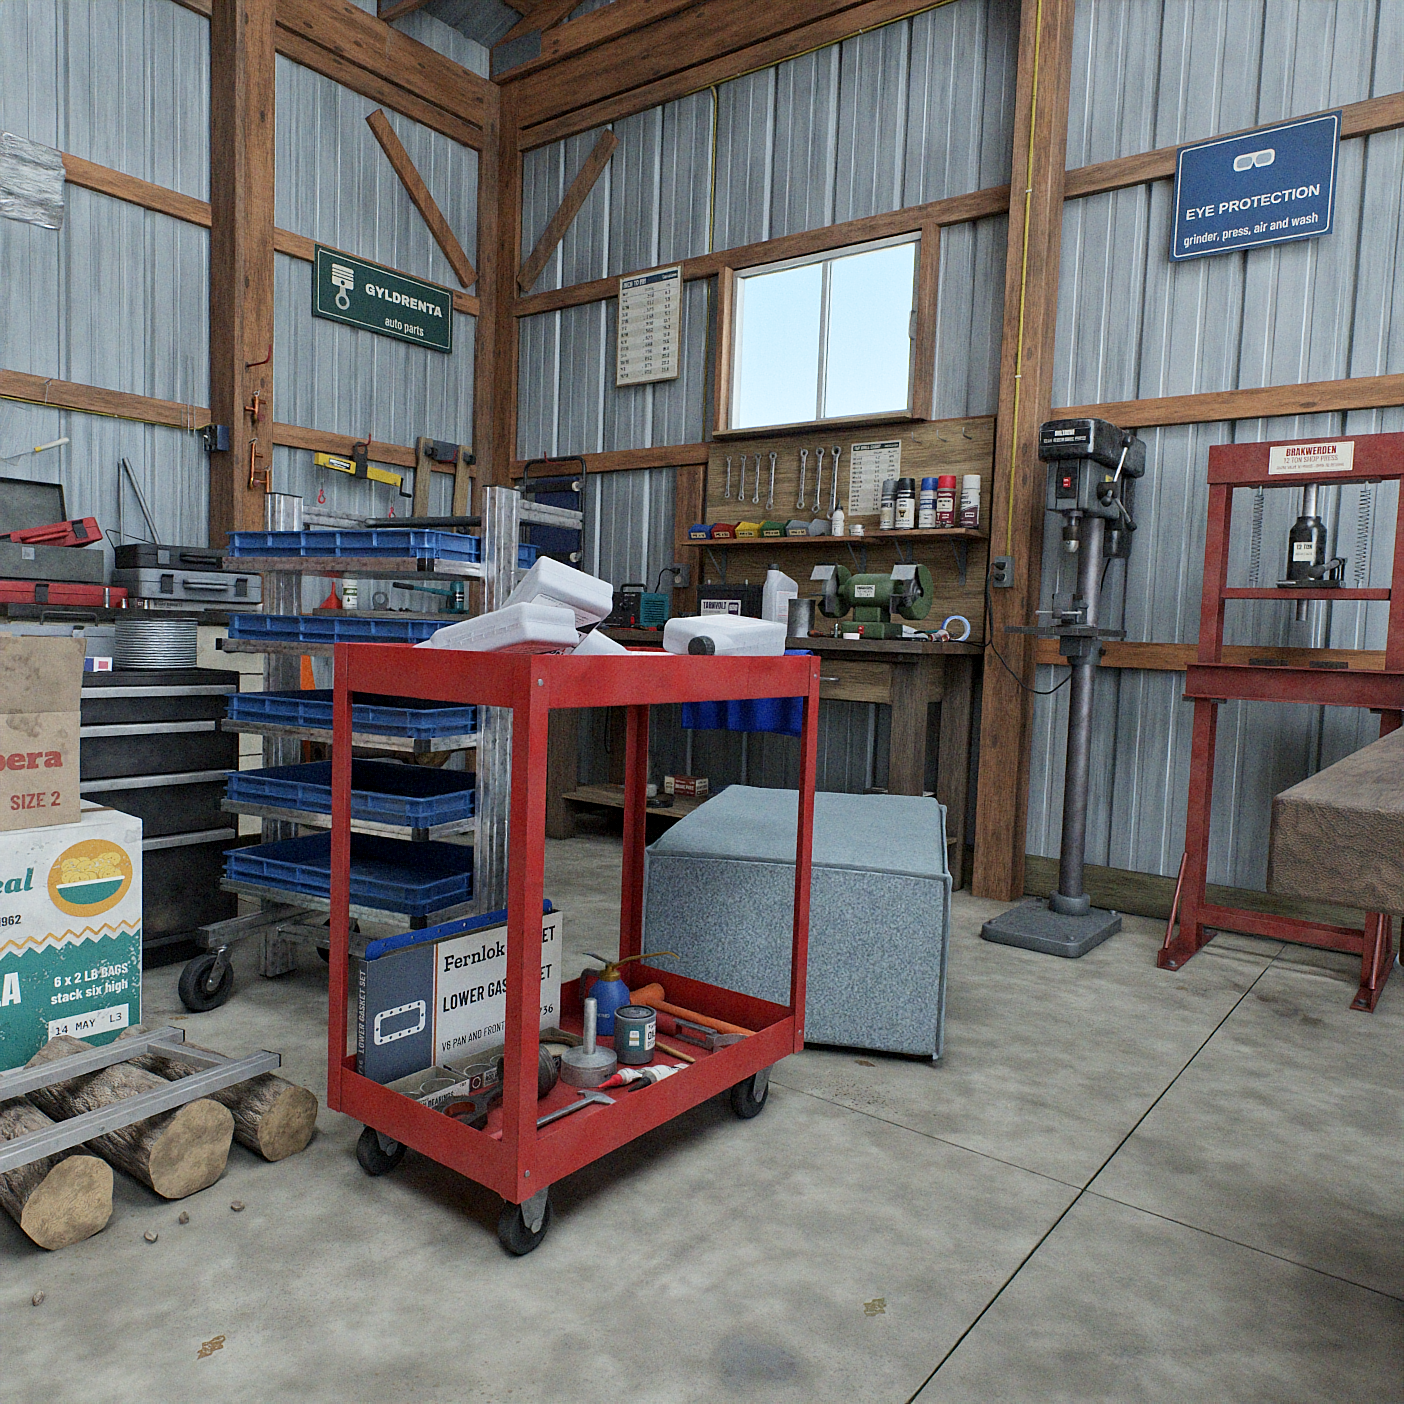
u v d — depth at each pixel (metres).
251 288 4.278
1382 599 2.871
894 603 3.552
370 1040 1.746
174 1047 1.851
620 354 4.931
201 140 4.262
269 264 4.331
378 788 2.720
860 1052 2.340
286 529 2.599
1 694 2.011
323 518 2.700
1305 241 3.283
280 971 2.668
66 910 2.108
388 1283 1.470
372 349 4.943
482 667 1.481
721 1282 1.498
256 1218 1.616
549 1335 1.374
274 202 4.519
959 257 3.962
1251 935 3.397
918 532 3.819
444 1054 1.872
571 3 5.008
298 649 2.327
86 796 2.519
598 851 4.322
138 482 4.155
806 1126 1.980
